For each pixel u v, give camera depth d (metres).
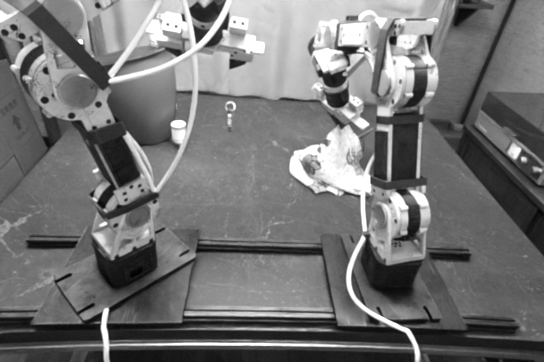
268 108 1.446
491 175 1.645
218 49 0.693
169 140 1.192
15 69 0.482
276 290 0.754
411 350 0.748
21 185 0.957
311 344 0.731
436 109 2.677
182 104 1.410
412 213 0.663
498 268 0.858
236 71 1.466
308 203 0.989
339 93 0.920
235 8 1.349
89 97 0.499
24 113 2.440
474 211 1.020
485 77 2.522
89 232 0.807
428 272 0.792
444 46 2.442
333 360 1.582
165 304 0.679
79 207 0.908
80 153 1.092
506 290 0.809
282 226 0.908
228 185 1.025
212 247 0.823
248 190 1.014
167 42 0.692
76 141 1.141
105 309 0.652
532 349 0.734
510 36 2.322
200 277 0.766
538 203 1.364
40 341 0.669
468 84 2.588
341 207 0.987
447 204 1.036
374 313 0.675
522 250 0.913
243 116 1.373
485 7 2.133
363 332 0.697
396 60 0.620
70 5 0.442
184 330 0.674
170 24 0.651
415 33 0.613
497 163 1.580
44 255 0.784
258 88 1.520
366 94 1.551
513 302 0.785
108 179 0.619
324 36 0.837
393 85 0.625
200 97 1.474
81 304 0.657
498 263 0.870
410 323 0.689
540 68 2.078
